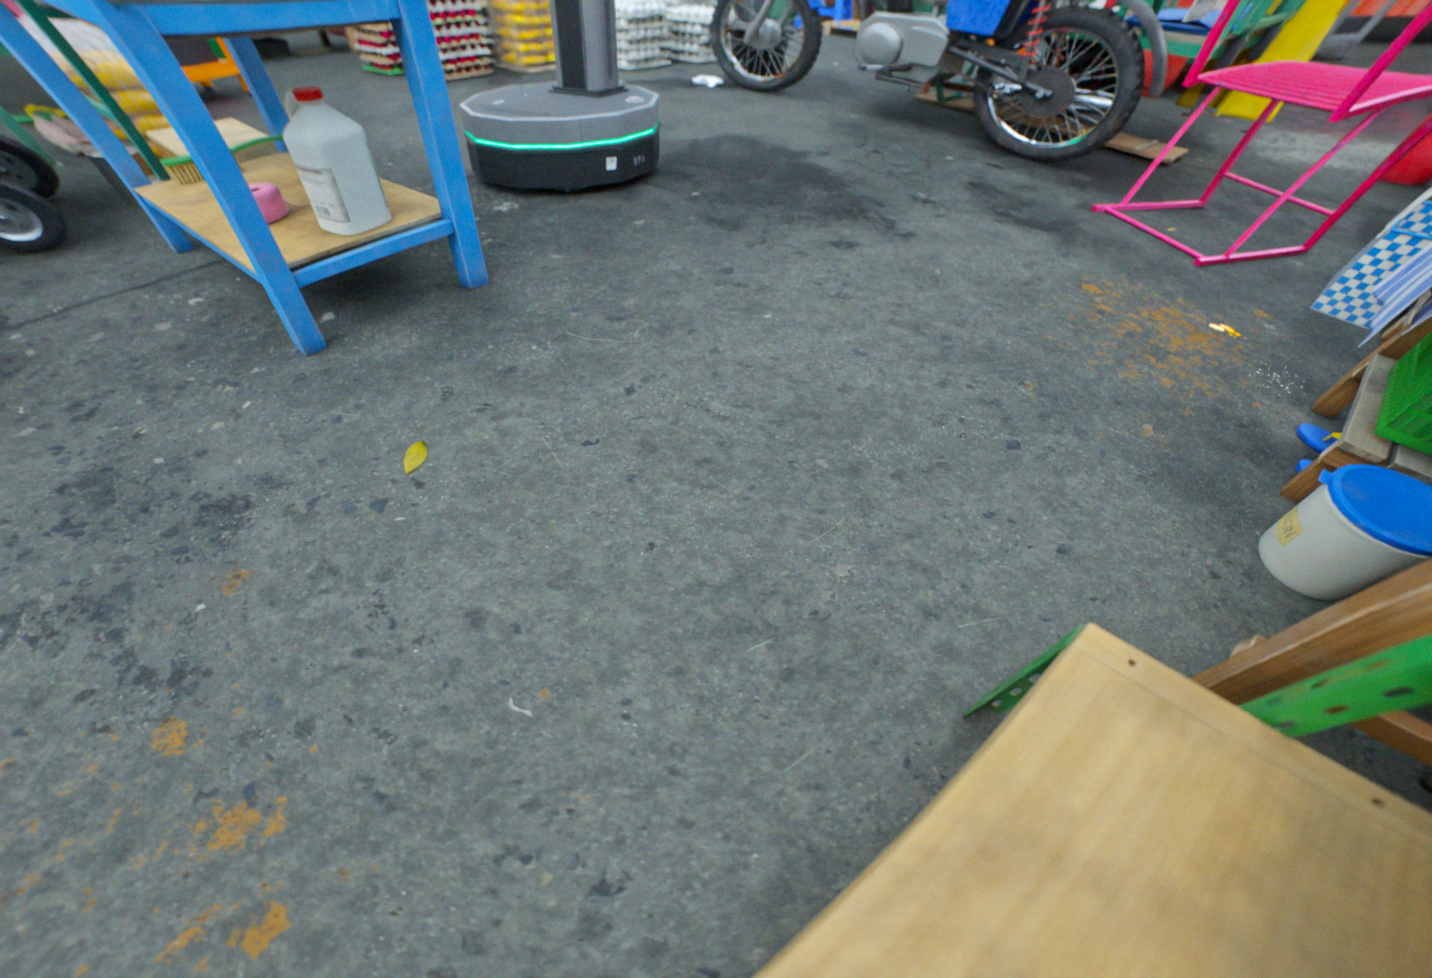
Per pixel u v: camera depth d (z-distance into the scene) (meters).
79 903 0.552
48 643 0.738
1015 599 0.856
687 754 0.703
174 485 0.935
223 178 0.847
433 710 0.721
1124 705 0.485
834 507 0.955
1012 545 0.919
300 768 0.659
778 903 0.593
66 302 1.310
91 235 1.553
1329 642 0.524
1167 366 1.262
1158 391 1.198
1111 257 1.614
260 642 0.763
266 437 1.014
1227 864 0.398
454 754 0.687
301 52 3.230
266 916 0.553
